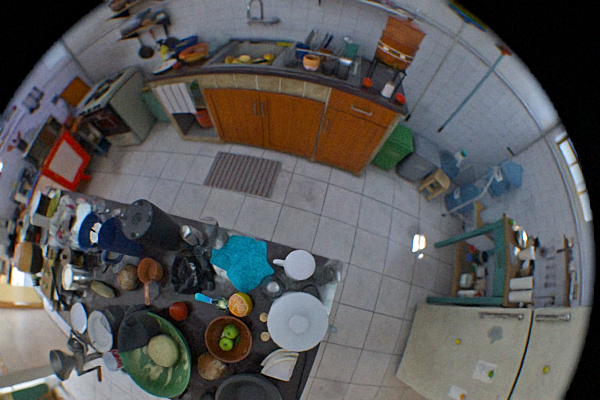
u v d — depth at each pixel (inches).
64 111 32.75
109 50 23.19
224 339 22.84
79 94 34.23
